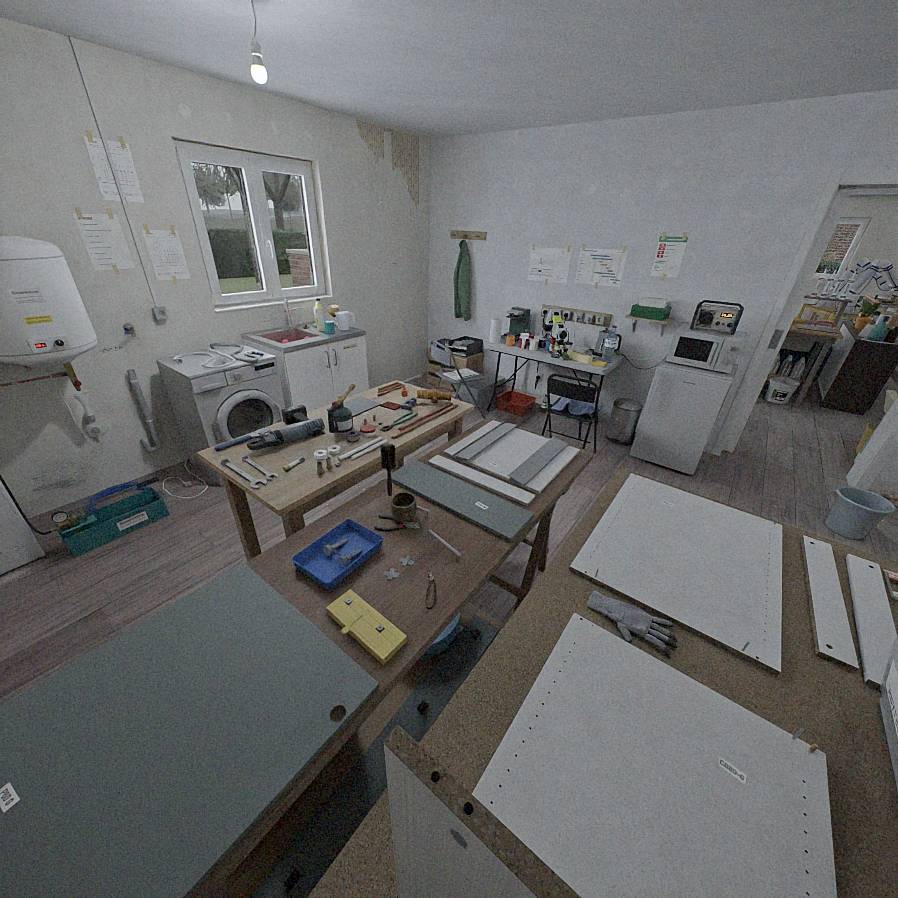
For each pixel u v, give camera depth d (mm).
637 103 2698
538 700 903
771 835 713
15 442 2342
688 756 817
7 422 2288
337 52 2075
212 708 846
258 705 855
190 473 2993
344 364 3373
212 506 2668
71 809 696
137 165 2373
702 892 648
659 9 1558
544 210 3653
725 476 3232
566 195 3496
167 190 2523
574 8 1575
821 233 2737
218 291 3009
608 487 1698
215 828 681
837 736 876
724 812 739
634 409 3478
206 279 2861
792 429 4077
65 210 2199
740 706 908
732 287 3041
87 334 2133
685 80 2263
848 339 4650
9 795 709
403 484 1600
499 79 2362
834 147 2481
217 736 801
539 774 781
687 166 2935
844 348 4665
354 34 1868
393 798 375
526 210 3750
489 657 1008
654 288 3356
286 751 783
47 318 1939
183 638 984
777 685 971
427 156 4111
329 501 2760
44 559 2213
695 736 850
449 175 4082
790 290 2841
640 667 981
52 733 796
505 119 3229
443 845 337
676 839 704
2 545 2072
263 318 3287
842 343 4853
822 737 873
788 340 4970
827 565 1311
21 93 1954
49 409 2414
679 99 2585
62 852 649
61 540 2345
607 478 3143
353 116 3325
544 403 4151
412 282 4532
